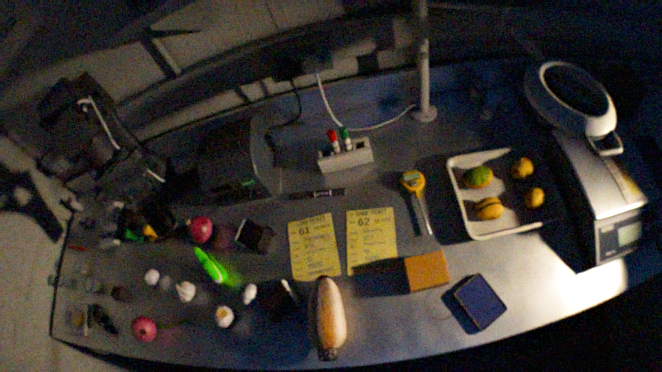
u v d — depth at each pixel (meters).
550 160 0.572
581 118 0.304
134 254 0.775
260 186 0.688
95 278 0.779
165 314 0.657
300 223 0.683
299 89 0.781
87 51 0.520
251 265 0.665
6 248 0.634
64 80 0.332
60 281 0.829
